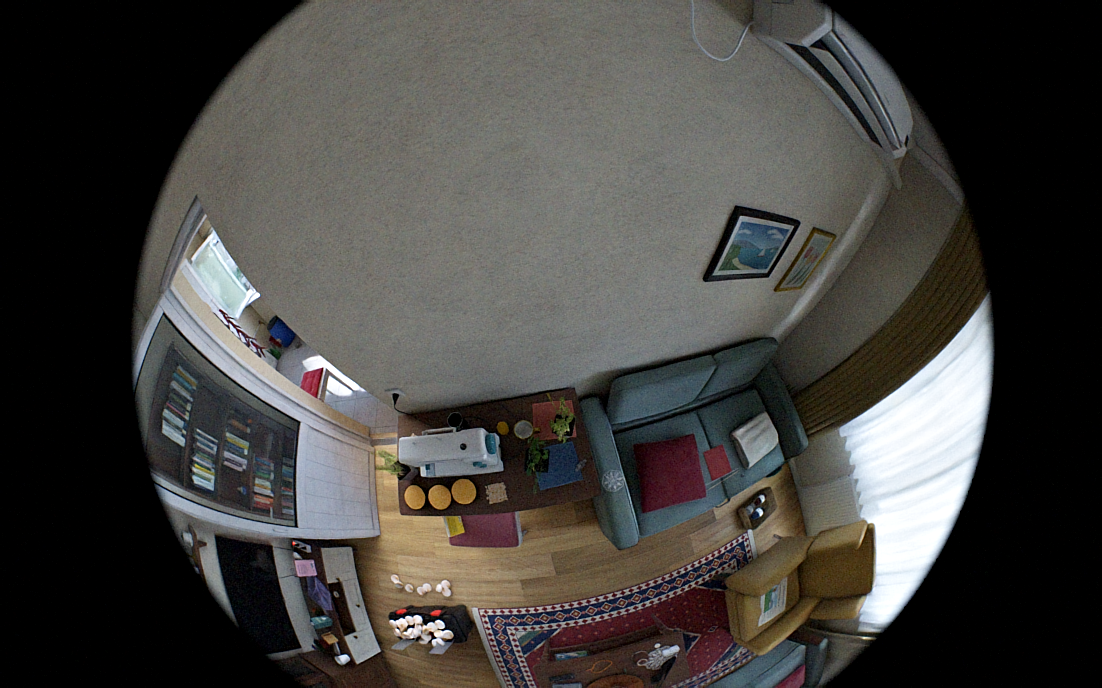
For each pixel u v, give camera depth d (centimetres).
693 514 110.1
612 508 103.3
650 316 89.8
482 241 51.0
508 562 128.3
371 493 140.8
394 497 148.1
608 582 118.8
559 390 129.1
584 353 102.1
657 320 93.1
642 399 122.9
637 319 89.6
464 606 101.3
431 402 112.1
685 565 119.8
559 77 25.0
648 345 108.7
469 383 103.4
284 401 86.4
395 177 32.8
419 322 66.6
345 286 47.8
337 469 115.3
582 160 39.9
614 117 32.6
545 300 71.7
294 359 219.9
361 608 70.7
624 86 27.1
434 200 39.8
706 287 81.4
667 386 117.6
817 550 56.9
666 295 81.0
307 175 22.8
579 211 49.9
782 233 60.5
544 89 26.7
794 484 139.9
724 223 57.3
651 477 115.0
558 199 46.5
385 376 85.1
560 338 89.5
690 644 72.3
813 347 130.1
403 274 51.7
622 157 40.1
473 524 108.7
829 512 86.7
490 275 59.6
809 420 114.7
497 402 120.8
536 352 93.9
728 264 71.0
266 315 203.6
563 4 12.0
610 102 29.9
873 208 44.0
